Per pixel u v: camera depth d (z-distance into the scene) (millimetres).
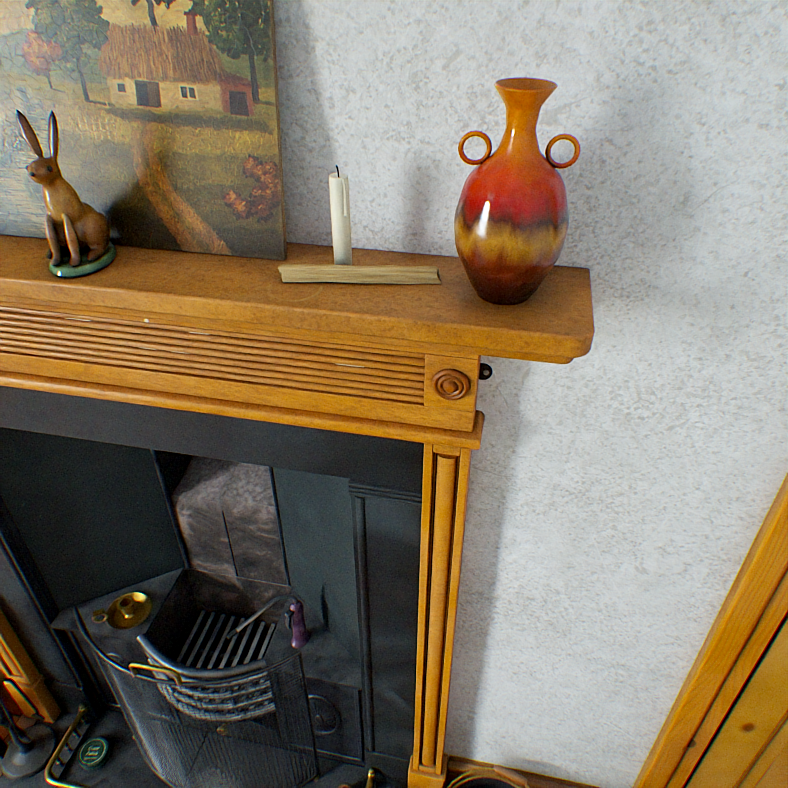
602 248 726
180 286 704
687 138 643
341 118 701
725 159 647
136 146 724
